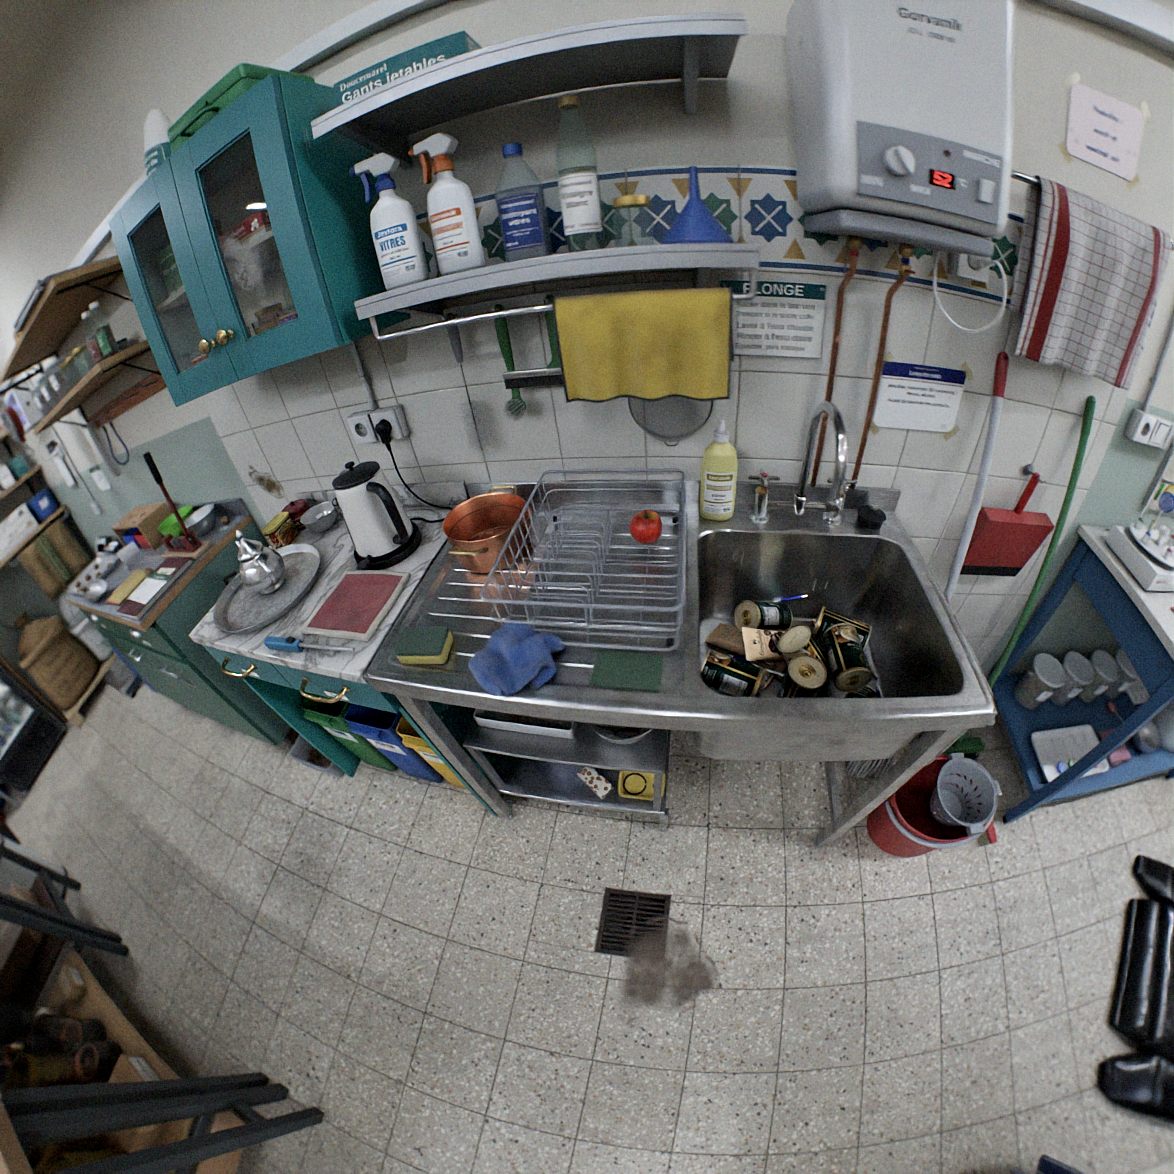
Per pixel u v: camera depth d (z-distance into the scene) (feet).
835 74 0.890
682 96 1.525
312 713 3.900
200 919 3.057
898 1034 1.941
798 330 2.306
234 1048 1.958
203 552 3.829
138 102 1.192
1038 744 3.123
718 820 4.025
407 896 3.623
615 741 2.932
